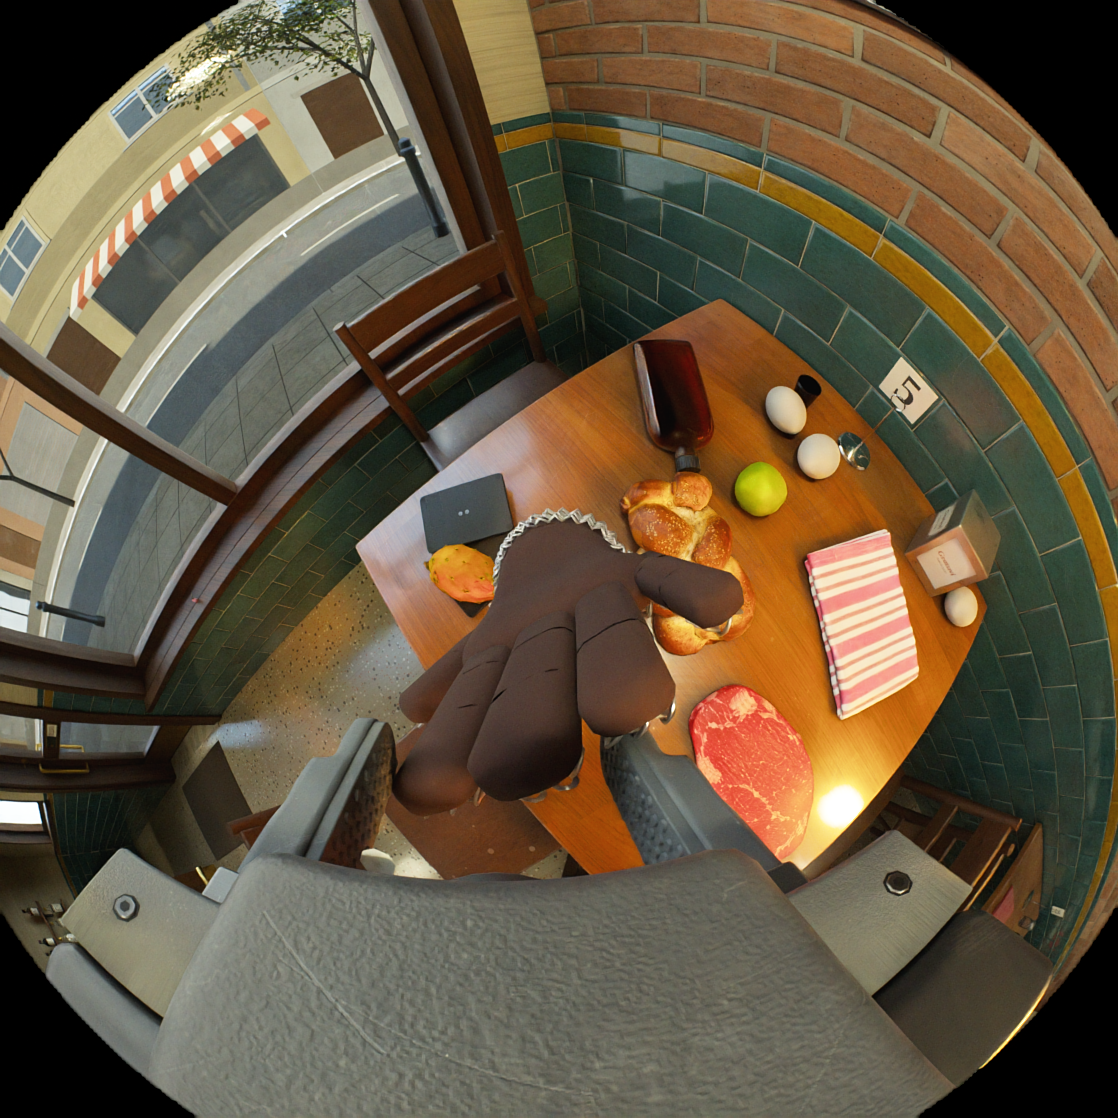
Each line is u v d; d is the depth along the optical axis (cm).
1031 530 22.9
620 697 8.3
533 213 63.6
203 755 129.5
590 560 20.5
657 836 6.4
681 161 34.5
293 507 93.3
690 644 42.0
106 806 74.2
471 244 70.3
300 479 84.2
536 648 13.9
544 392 90.1
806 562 44.2
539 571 25.1
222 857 113.4
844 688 38.5
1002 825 19.7
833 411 49.5
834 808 36.4
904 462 45.4
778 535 46.6
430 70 19.5
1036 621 25.1
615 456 52.0
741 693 41.4
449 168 46.8
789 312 47.4
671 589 12.6
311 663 131.6
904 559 42.6
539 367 92.4
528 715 9.2
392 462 110.3
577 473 52.1
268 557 98.6
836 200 22.1
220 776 125.0
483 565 44.8
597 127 36.1
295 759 123.3
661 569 14.7
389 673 126.6
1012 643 32.2
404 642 128.4
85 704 50.9
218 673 112.8
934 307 22.1
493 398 91.7
